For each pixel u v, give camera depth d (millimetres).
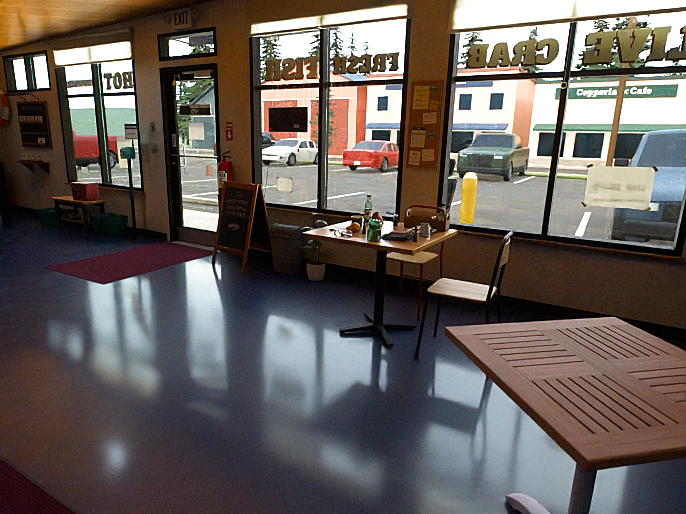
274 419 2232
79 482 1793
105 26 5802
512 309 3826
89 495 1730
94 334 3125
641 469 1954
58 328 3205
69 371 2629
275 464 1923
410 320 3527
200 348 2961
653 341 1473
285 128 4728
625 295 3398
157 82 5514
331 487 1804
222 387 2505
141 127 5822
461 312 3725
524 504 1645
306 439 2089
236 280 4400
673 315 3268
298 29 4348
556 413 1059
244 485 1801
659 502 1774
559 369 1270
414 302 3928
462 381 2639
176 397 2397
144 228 6189
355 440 2092
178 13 5061
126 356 2826
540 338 1472
